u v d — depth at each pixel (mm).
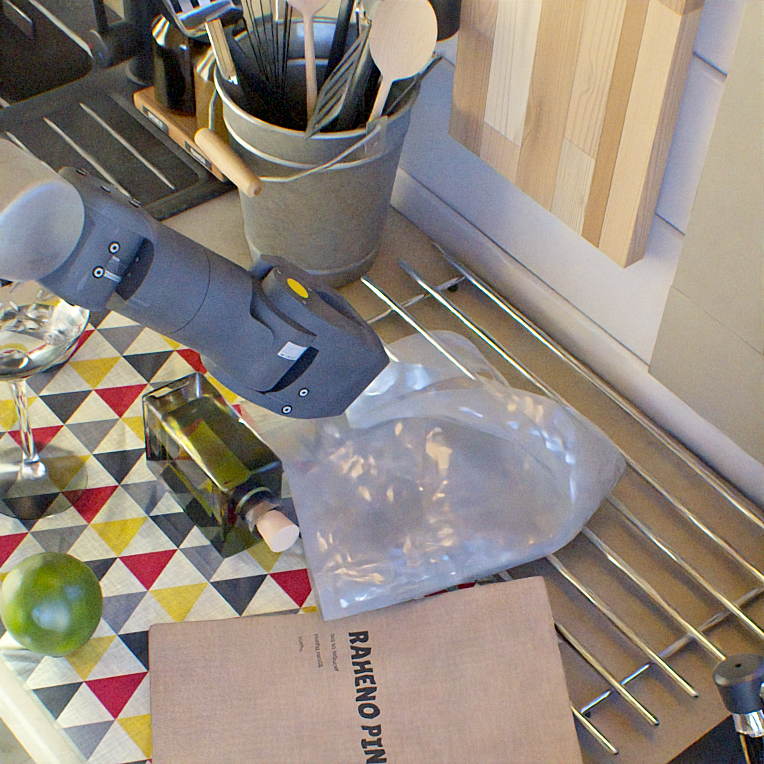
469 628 1114
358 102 1229
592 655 1107
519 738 1067
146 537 1170
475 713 1079
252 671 1094
